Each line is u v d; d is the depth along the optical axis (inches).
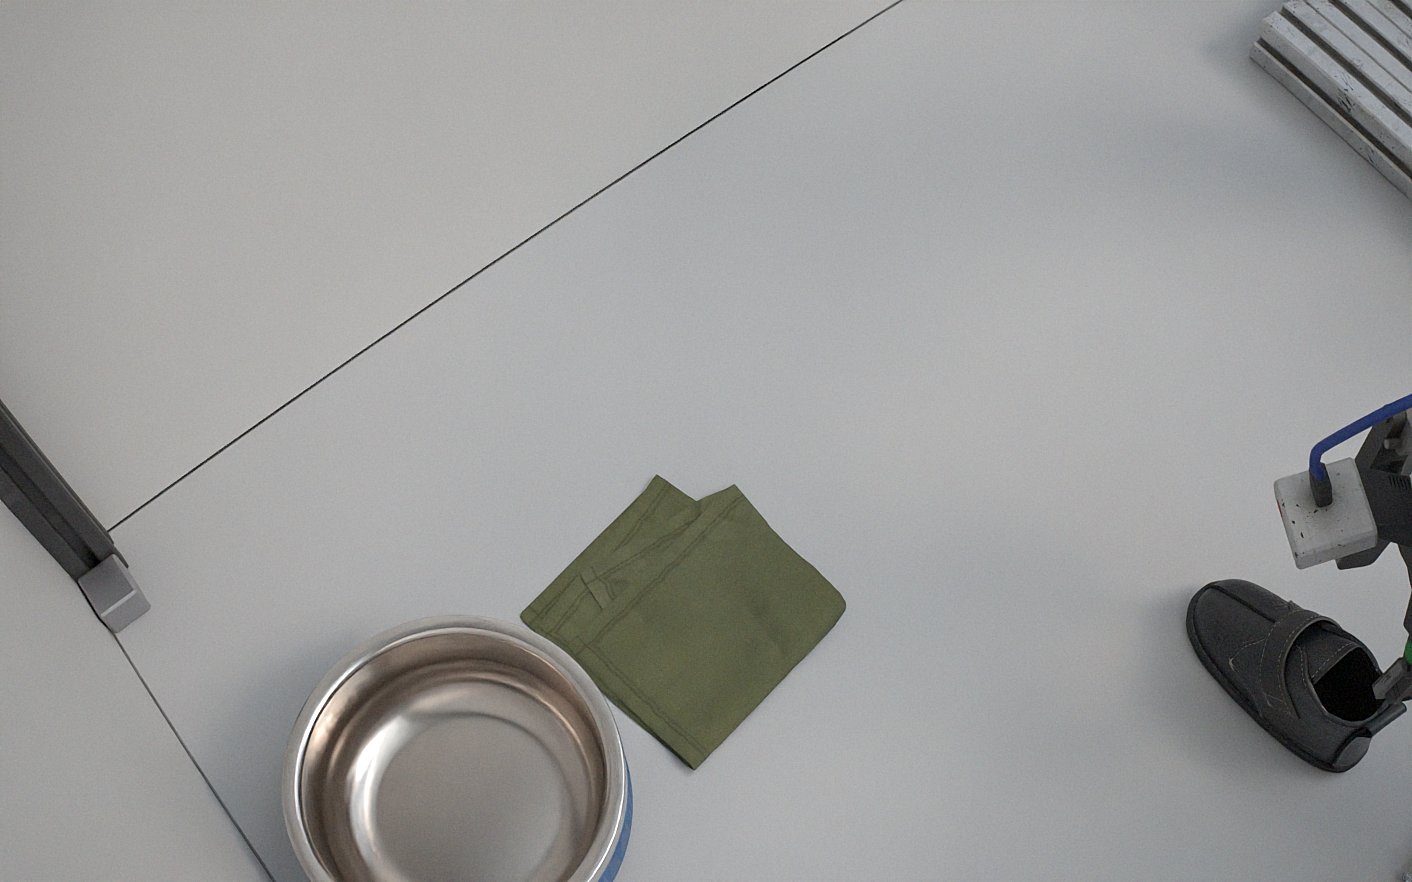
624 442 36.93
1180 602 34.80
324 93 30.75
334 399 37.66
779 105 41.03
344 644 34.97
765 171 40.12
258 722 34.22
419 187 35.05
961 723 33.79
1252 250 38.77
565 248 39.29
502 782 33.00
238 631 35.16
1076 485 36.12
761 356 37.80
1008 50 41.69
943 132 40.53
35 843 15.51
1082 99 40.92
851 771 33.42
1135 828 32.62
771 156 40.32
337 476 36.77
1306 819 32.50
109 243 29.64
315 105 30.83
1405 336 37.60
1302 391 37.00
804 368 37.63
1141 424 36.75
